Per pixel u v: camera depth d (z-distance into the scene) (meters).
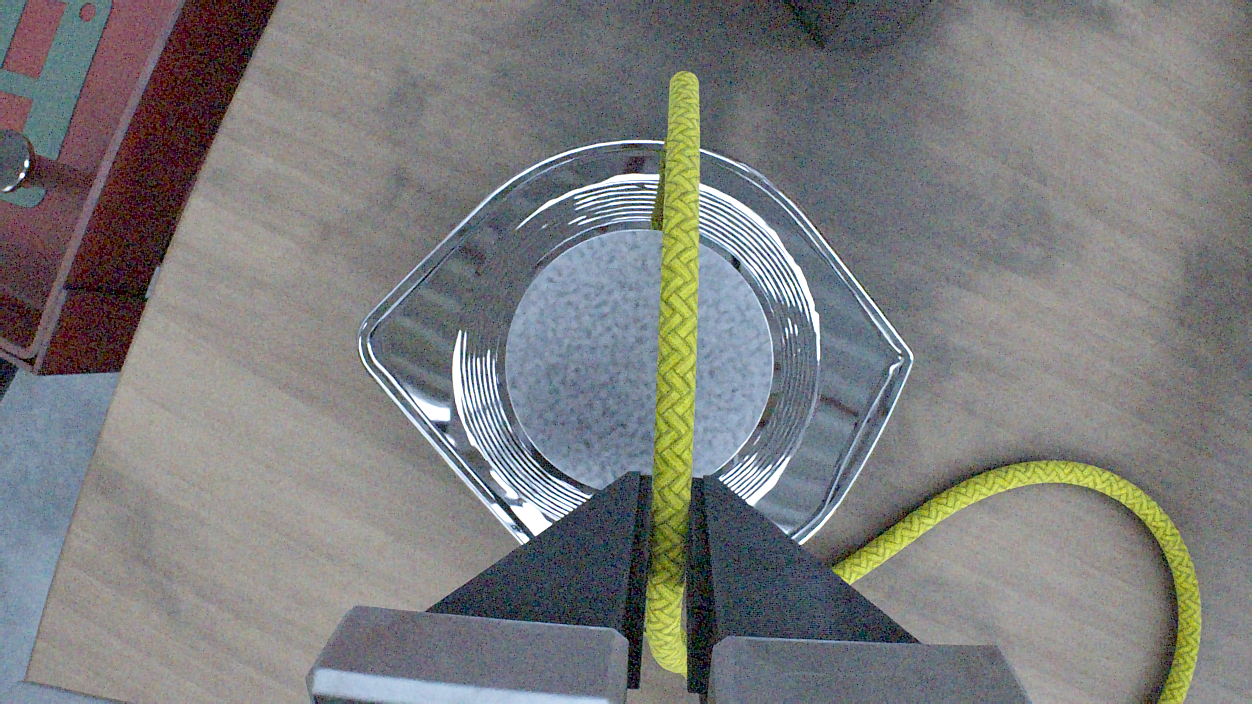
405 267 0.180
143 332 0.180
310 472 0.180
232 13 0.246
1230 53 0.183
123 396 0.180
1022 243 0.182
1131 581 0.182
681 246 0.108
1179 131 0.182
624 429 0.137
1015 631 0.182
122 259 0.245
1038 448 0.182
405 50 0.180
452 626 0.067
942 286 0.182
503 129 0.181
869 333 0.138
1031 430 0.182
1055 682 0.182
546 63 0.181
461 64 0.180
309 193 0.180
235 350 0.180
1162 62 0.182
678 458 0.103
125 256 0.246
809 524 0.141
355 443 0.180
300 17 0.180
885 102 0.182
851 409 0.139
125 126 0.220
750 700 0.059
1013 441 0.182
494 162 0.181
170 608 0.180
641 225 0.133
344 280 0.180
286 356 0.180
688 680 0.089
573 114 0.181
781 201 0.133
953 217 0.182
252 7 0.256
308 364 0.180
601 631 0.067
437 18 0.180
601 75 0.181
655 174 0.133
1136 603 0.182
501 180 0.181
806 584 0.082
